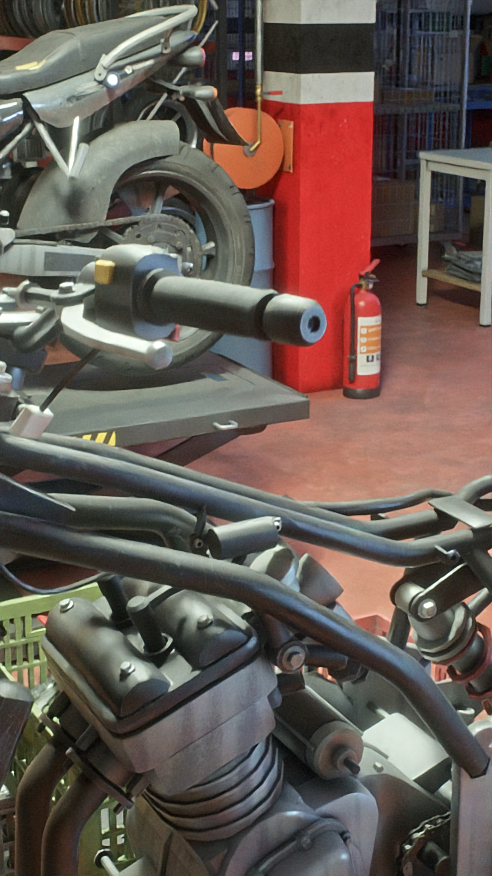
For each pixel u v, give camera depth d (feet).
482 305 23.075
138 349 3.021
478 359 21.091
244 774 4.478
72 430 11.182
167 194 12.820
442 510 5.041
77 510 4.521
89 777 4.402
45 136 11.019
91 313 3.529
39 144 11.379
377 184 27.572
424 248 24.433
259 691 4.380
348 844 4.626
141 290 3.355
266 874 4.537
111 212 12.105
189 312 3.248
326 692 5.409
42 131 11.013
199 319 3.232
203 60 11.663
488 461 16.468
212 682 4.319
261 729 4.428
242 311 3.118
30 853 4.680
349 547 4.645
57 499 4.304
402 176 30.026
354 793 4.707
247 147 18.122
